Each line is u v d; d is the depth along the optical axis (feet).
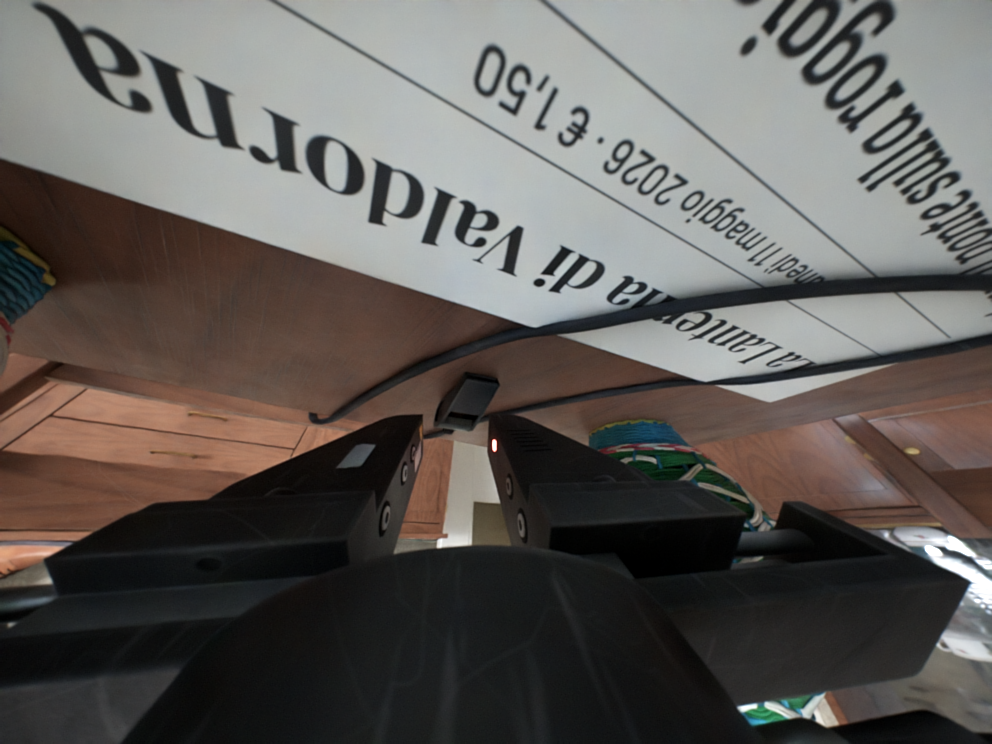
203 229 0.244
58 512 0.822
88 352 0.404
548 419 0.639
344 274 0.286
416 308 0.329
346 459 0.240
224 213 0.214
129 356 0.413
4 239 0.242
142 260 0.271
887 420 2.619
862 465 2.600
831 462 2.751
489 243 0.236
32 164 0.185
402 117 0.165
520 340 0.383
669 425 0.650
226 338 0.377
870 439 1.244
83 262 0.273
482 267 0.257
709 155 0.182
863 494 2.525
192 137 0.173
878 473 2.517
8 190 0.216
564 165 0.187
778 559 0.194
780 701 0.337
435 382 0.485
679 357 0.387
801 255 0.247
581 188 0.199
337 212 0.213
